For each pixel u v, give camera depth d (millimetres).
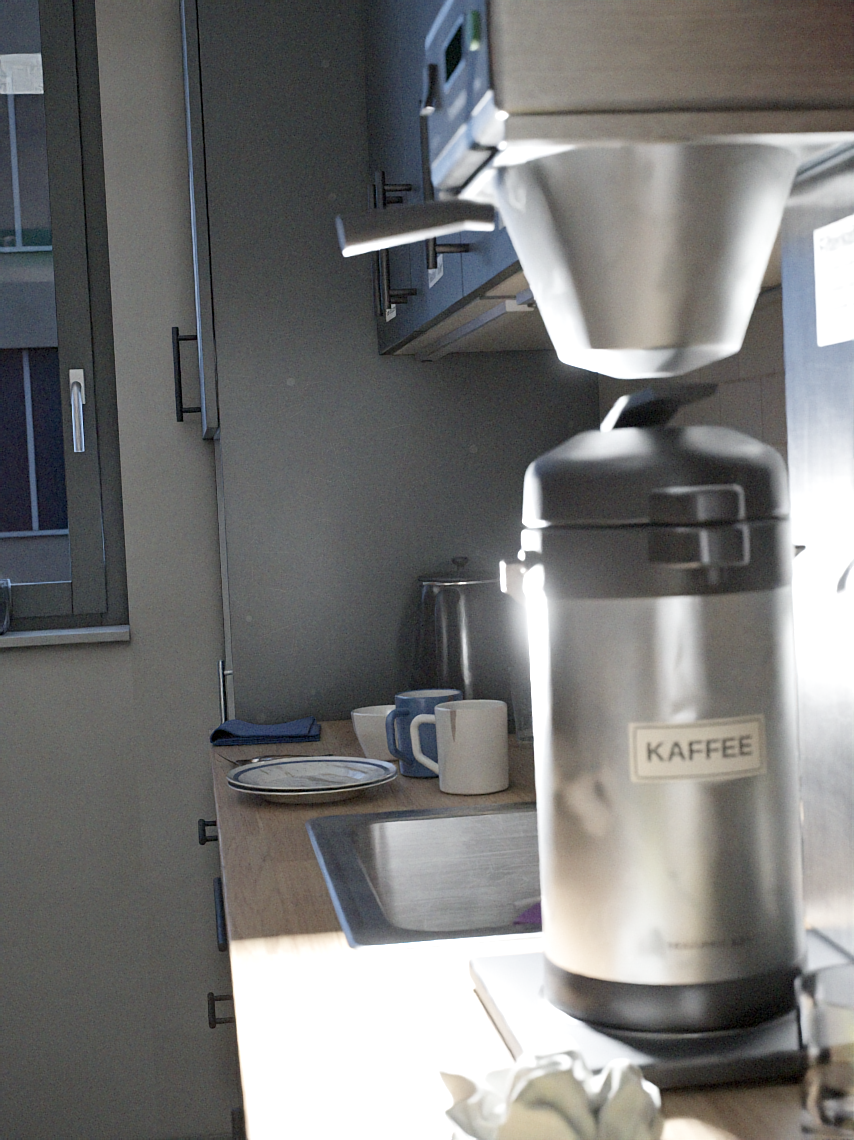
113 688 3168
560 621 1057
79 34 3219
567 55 956
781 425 1854
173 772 3189
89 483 3234
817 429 1176
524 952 1226
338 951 1334
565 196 1025
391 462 2617
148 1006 3200
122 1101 3201
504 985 1149
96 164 3233
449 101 1094
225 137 2564
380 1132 960
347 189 2592
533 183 1036
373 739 2203
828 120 978
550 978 1095
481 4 968
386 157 2385
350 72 2585
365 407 2608
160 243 3147
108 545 3265
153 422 3158
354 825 1809
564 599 1053
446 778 1966
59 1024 3180
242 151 2569
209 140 2561
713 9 966
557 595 1056
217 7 2555
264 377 2586
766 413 1899
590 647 1041
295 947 1351
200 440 3171
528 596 1155
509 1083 915
